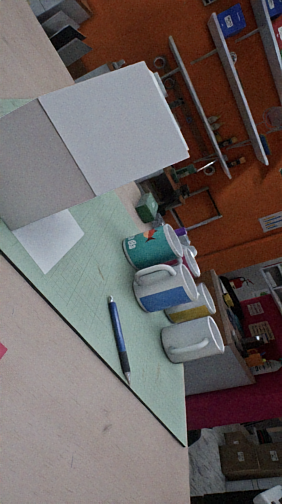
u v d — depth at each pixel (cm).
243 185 316.9
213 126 282.9
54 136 27.4
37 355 28.8
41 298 32.8
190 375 195.0
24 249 32.9
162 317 64.7
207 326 55.7
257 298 264.7
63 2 201.6
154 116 29.3
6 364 25.3
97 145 28.2
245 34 247.9
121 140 28.8
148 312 57.0
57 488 24.6
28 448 23.8
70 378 31.6
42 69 64.1
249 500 172.4
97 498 28.0
